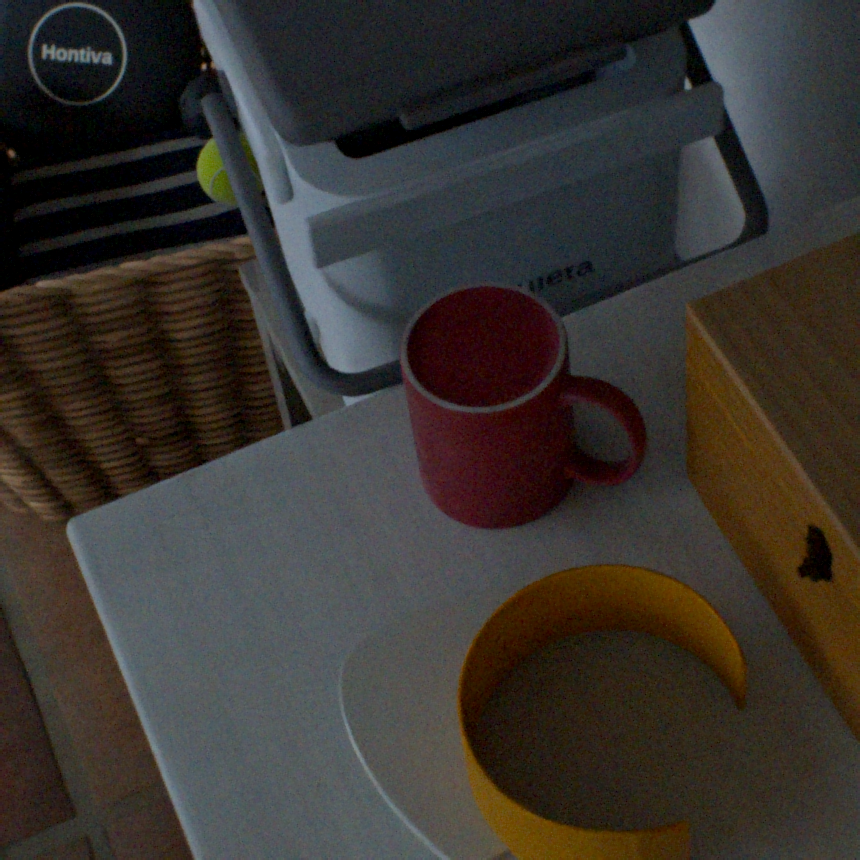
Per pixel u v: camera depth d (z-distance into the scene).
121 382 1.936
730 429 0.960
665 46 1.321
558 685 0.996
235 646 1.028
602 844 0.895
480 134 1.292
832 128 1.648
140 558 1.065
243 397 2.028
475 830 0.949
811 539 0.895
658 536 1.040
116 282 1.775
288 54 1.234
